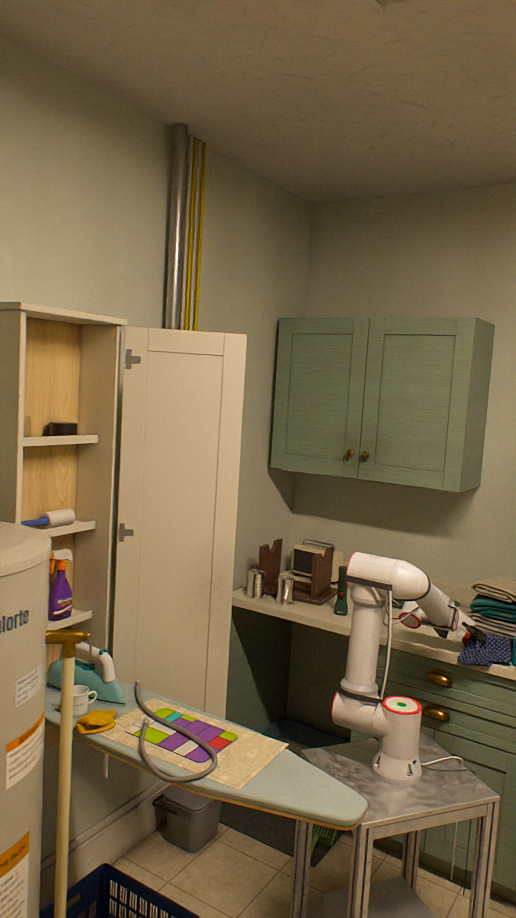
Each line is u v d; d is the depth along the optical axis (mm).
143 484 2179
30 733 1494
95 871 2208
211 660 2260
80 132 2146
